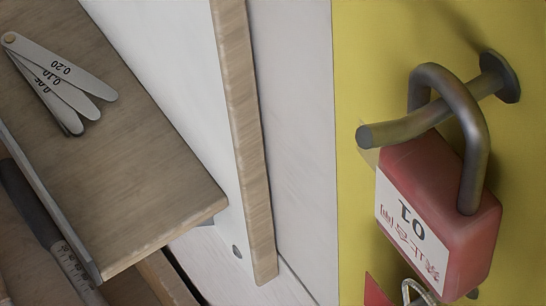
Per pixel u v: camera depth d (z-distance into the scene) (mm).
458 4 304
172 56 614
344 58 398
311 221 620
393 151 333
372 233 471
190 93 622
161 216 671
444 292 347
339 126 439
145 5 608
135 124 706
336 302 662
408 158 331
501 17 286
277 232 700
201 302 1110
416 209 330
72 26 751
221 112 585
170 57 619
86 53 738
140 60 689
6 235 1241
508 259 360
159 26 605
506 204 341
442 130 356
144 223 670
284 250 708
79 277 1180
